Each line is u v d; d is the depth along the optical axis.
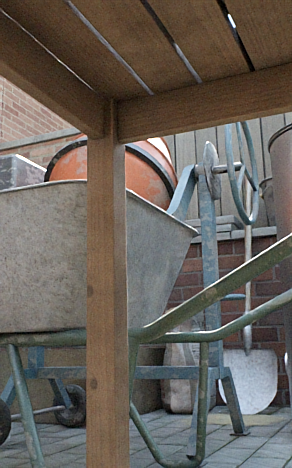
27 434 0.955
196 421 1.413
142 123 0.857
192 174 1.766
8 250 1.008
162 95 0.852
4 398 1.713
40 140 3.816
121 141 0.875
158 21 0.684
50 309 0.989
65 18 0.659
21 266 1.000
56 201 0.954
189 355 2.415
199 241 2.853
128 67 0.791
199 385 1.285
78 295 0.987
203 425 1.275
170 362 2.419
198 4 0.638
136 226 1.079
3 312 1.030
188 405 2.346
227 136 1.557
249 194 2.830
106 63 0.765
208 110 0.812
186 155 3.340
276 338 2.619
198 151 3.309
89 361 0.789
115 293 0.800
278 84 0.773
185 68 0.784
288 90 0.765
